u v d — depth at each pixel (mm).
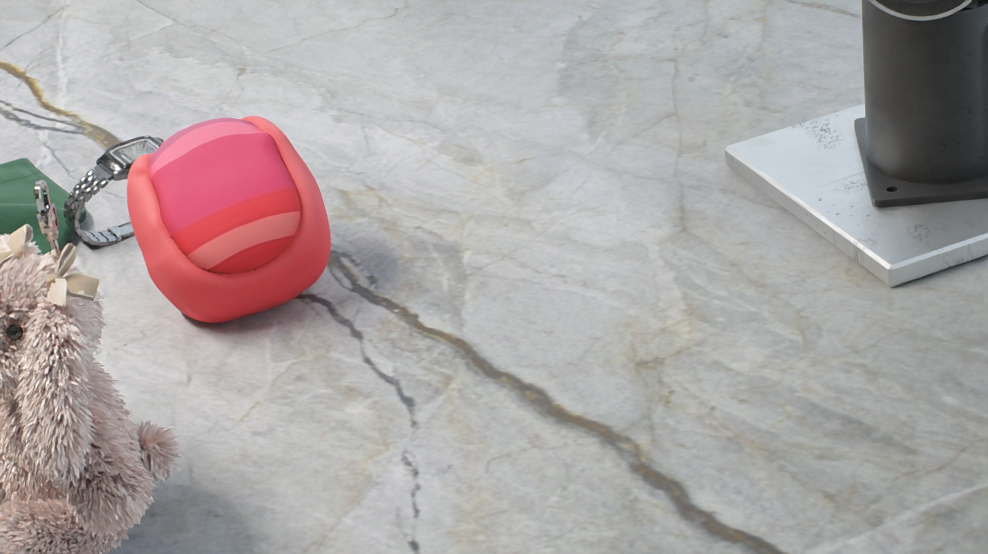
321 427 978
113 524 867
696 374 978
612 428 950
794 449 920
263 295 1053
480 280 1075
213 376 1027
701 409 954
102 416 879
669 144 1176
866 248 1032
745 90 1222
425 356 1020
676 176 1144
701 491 902
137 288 1110
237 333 1059
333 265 1106
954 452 904
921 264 1021
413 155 1202
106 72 1354
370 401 992
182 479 956
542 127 1213
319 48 1346
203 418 997
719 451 925
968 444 908
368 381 1007
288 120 1261
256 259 1035
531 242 1102
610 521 892
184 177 1041
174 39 1386
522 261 1086
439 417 974
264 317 1069
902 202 1062
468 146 1204
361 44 1343
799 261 1053
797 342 991
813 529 871
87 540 889
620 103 1227
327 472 947
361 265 1102
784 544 865
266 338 1052
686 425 945
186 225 1031
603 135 1195
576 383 984
